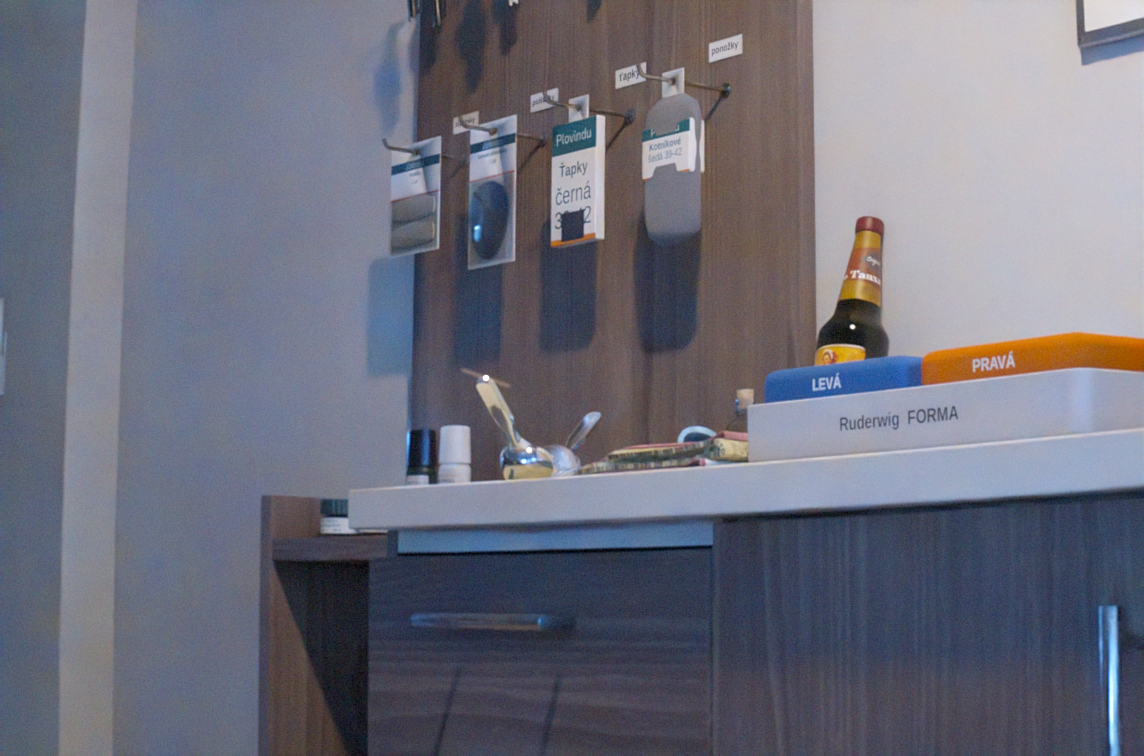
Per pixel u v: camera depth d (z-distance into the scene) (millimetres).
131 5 3598
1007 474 1317
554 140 2494
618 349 2474
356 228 2979
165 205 3423
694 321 2384
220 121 3323
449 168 2786
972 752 1326
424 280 2790
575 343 2535
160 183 3447
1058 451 1291
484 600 1728
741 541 1515
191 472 3235
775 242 2306
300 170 3117
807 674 1445
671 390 2394
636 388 2440
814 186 2306
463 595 1750
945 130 2181
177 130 3429
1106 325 1989
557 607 1657
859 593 1422
